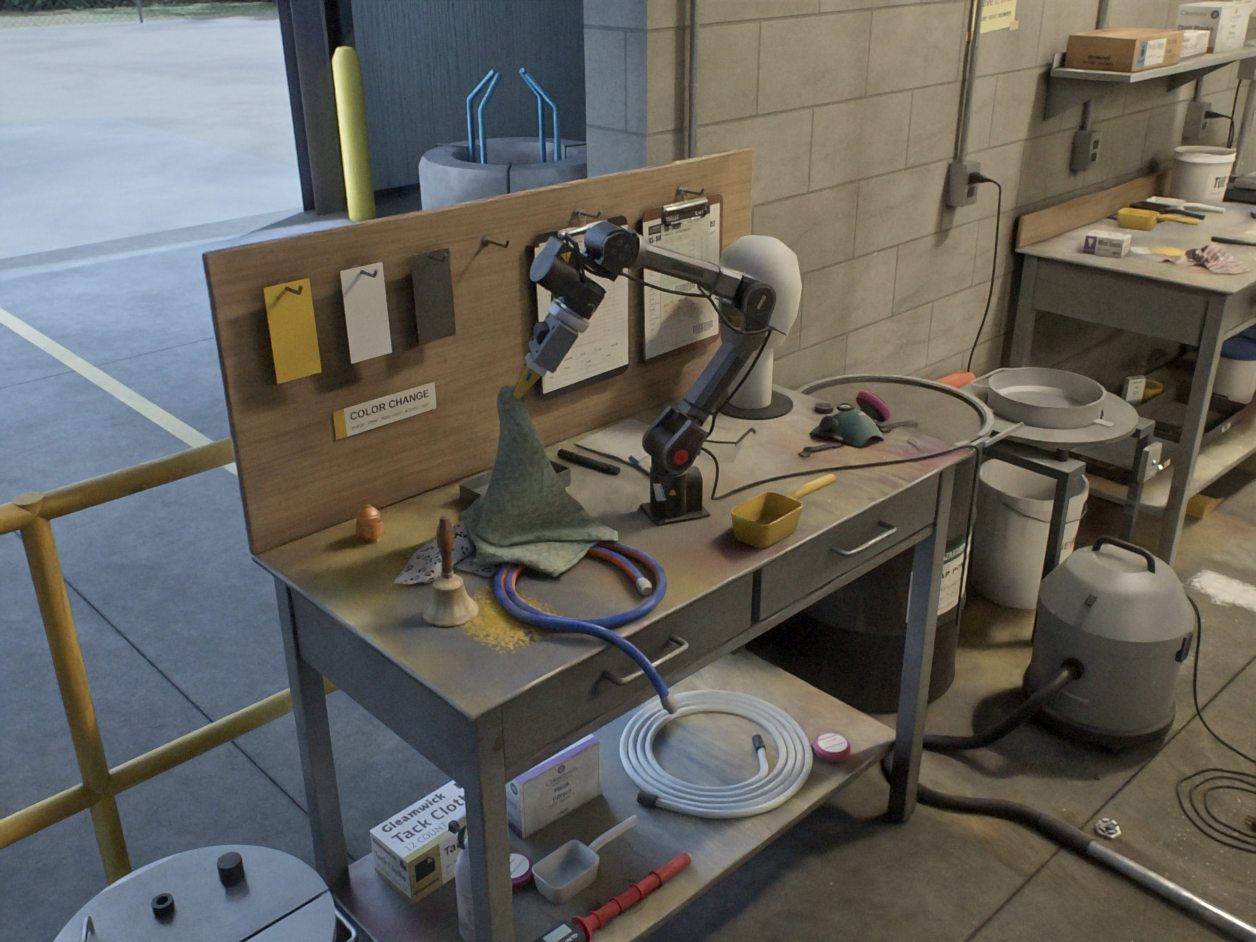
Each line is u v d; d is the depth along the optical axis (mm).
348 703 3054
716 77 2555
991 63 3277
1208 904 2382
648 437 2004
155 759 2006
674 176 2323
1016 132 3479
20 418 4792
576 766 2358
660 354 2430
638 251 1802
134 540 3856
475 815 1661
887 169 3091
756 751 2546
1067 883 2481
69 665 1841
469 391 2128
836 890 2464
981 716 2991
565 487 2143
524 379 1829
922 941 2343
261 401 1845
